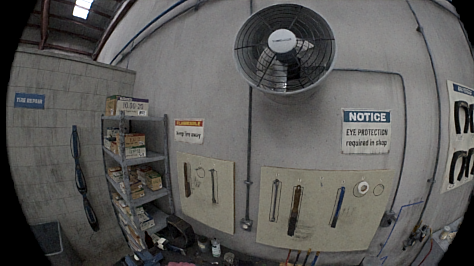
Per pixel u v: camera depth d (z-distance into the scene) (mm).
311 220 685
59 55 512
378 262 247
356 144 640
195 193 1042
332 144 703
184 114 1145
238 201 929
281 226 758
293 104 735
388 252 392
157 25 1489
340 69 661
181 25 1245
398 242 371
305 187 718
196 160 1032
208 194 987
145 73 1491
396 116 526
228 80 977
